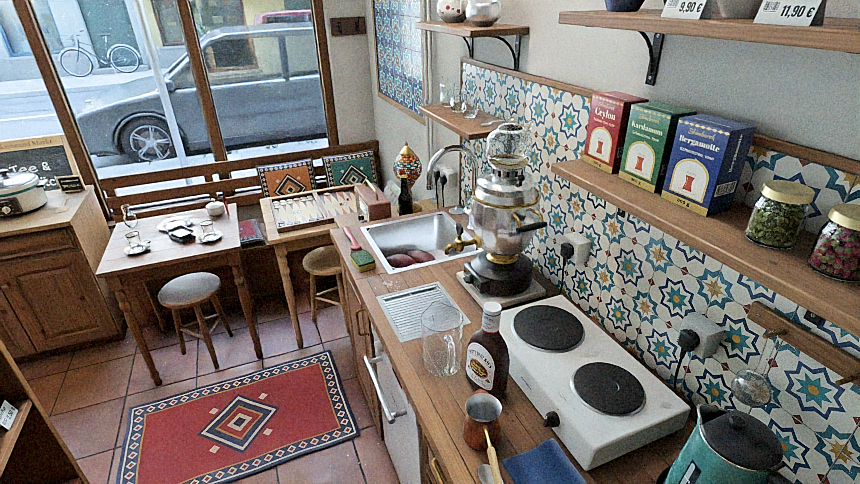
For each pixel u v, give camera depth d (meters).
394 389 1.483
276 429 2.120
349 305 2.017
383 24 2.579
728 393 0.977
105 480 1.912
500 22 1.513
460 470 0.944
